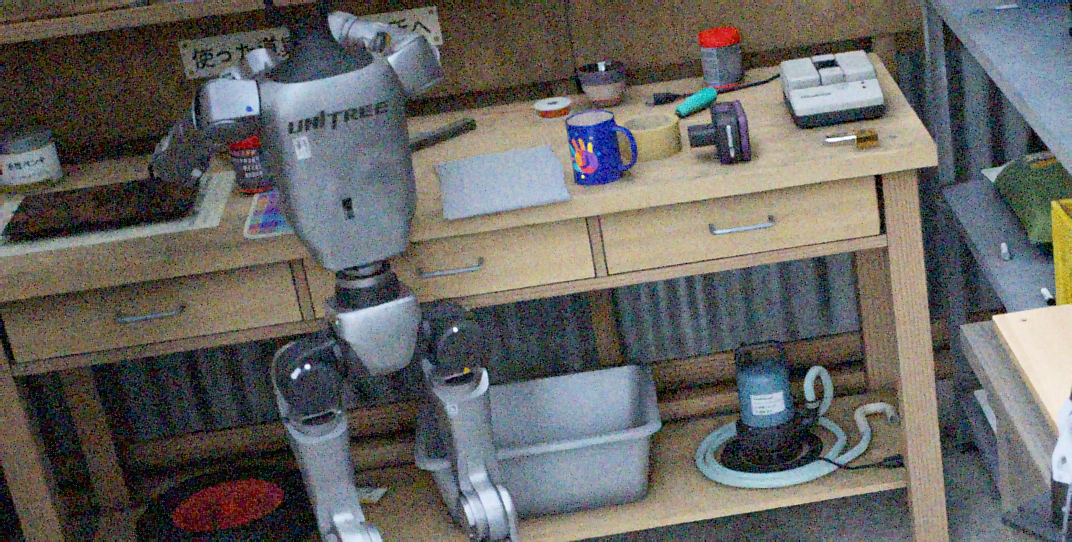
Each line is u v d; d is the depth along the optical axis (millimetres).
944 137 3903
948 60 3987
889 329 4019
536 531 3686
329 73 2925
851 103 3472
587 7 3752
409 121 3763
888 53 3890
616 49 3794
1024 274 3500
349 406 4123
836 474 3768
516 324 4090
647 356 4177
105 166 3700
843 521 3965
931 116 3875
